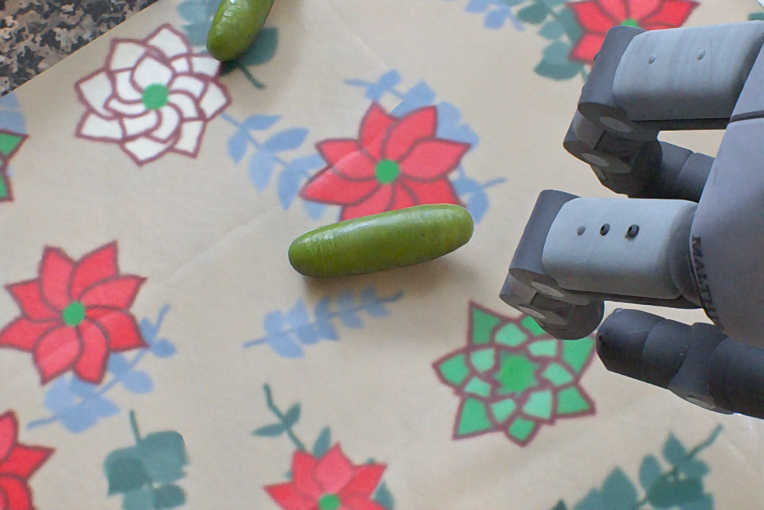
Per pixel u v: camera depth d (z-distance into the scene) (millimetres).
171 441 554
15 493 549
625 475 540
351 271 566
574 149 433
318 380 560
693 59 369
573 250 374
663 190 447
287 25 617
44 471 551
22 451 554
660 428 544
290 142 598
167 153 598
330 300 572
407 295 571
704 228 331
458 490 541
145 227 586
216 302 573
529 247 387
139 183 594
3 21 625
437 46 611
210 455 551
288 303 572
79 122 605
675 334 446
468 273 573
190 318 571
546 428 548
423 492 541
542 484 541
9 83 614
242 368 563
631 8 611
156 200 591
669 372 444
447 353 562
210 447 552
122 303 574
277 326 569
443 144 592
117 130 603
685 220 349
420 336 565
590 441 546
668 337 446
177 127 602
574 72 604
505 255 574
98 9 625
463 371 559
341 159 593
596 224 371
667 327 448
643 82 380
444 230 560
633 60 386
